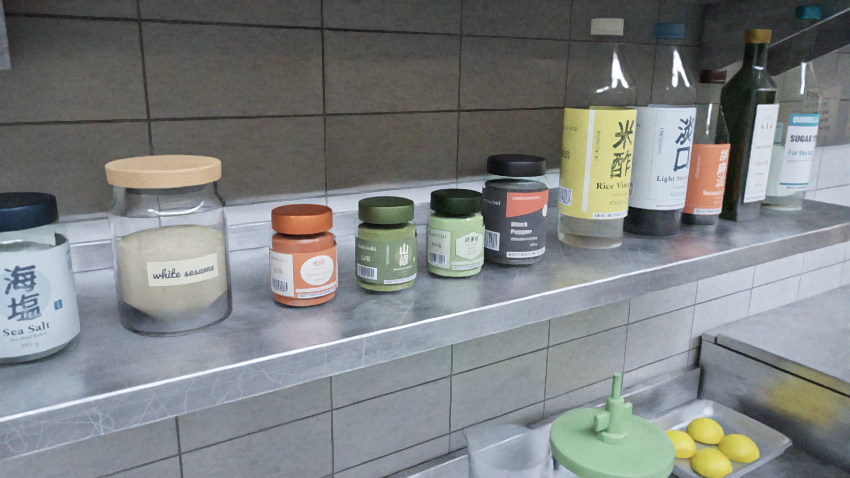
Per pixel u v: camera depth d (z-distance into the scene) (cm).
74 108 64.3
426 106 86.3
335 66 78.1
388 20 80.5
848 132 149.0
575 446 95.0
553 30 95.2
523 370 108.0
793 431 119.1
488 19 88.5
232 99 72.4
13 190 63.1
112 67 65.3
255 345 49.9
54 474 71.1
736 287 138.1
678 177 80.7
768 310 145.1
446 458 100.7
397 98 83.7
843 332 131.0
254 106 73.9
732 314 139.7
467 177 92.7
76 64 63.5
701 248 78.9
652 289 71.7
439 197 64.4
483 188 70.5
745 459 112.1
